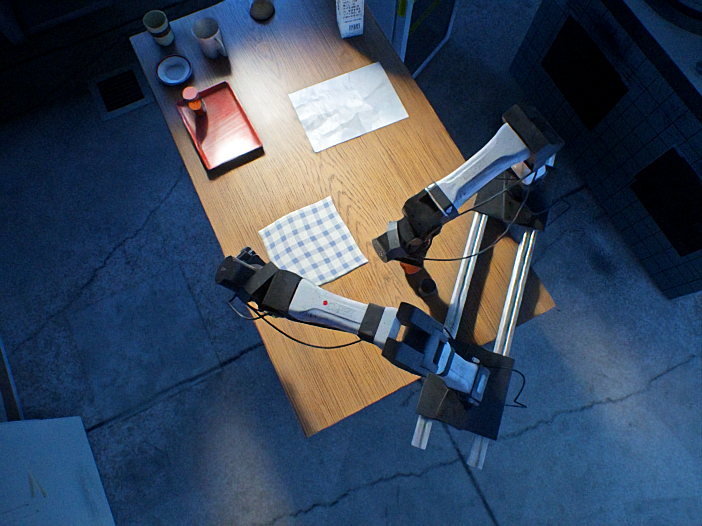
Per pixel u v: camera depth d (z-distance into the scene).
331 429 1.706
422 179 1.225
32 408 1.718
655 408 1.737
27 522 1.219
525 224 1.153
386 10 1.633
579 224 1.943
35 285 1.849
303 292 0.736
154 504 1.631
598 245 1.918
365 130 1.263
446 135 1.263
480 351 1.054
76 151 2.018
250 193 1.209
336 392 1.071
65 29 2.200
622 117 1.660
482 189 1.179
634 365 1.782
